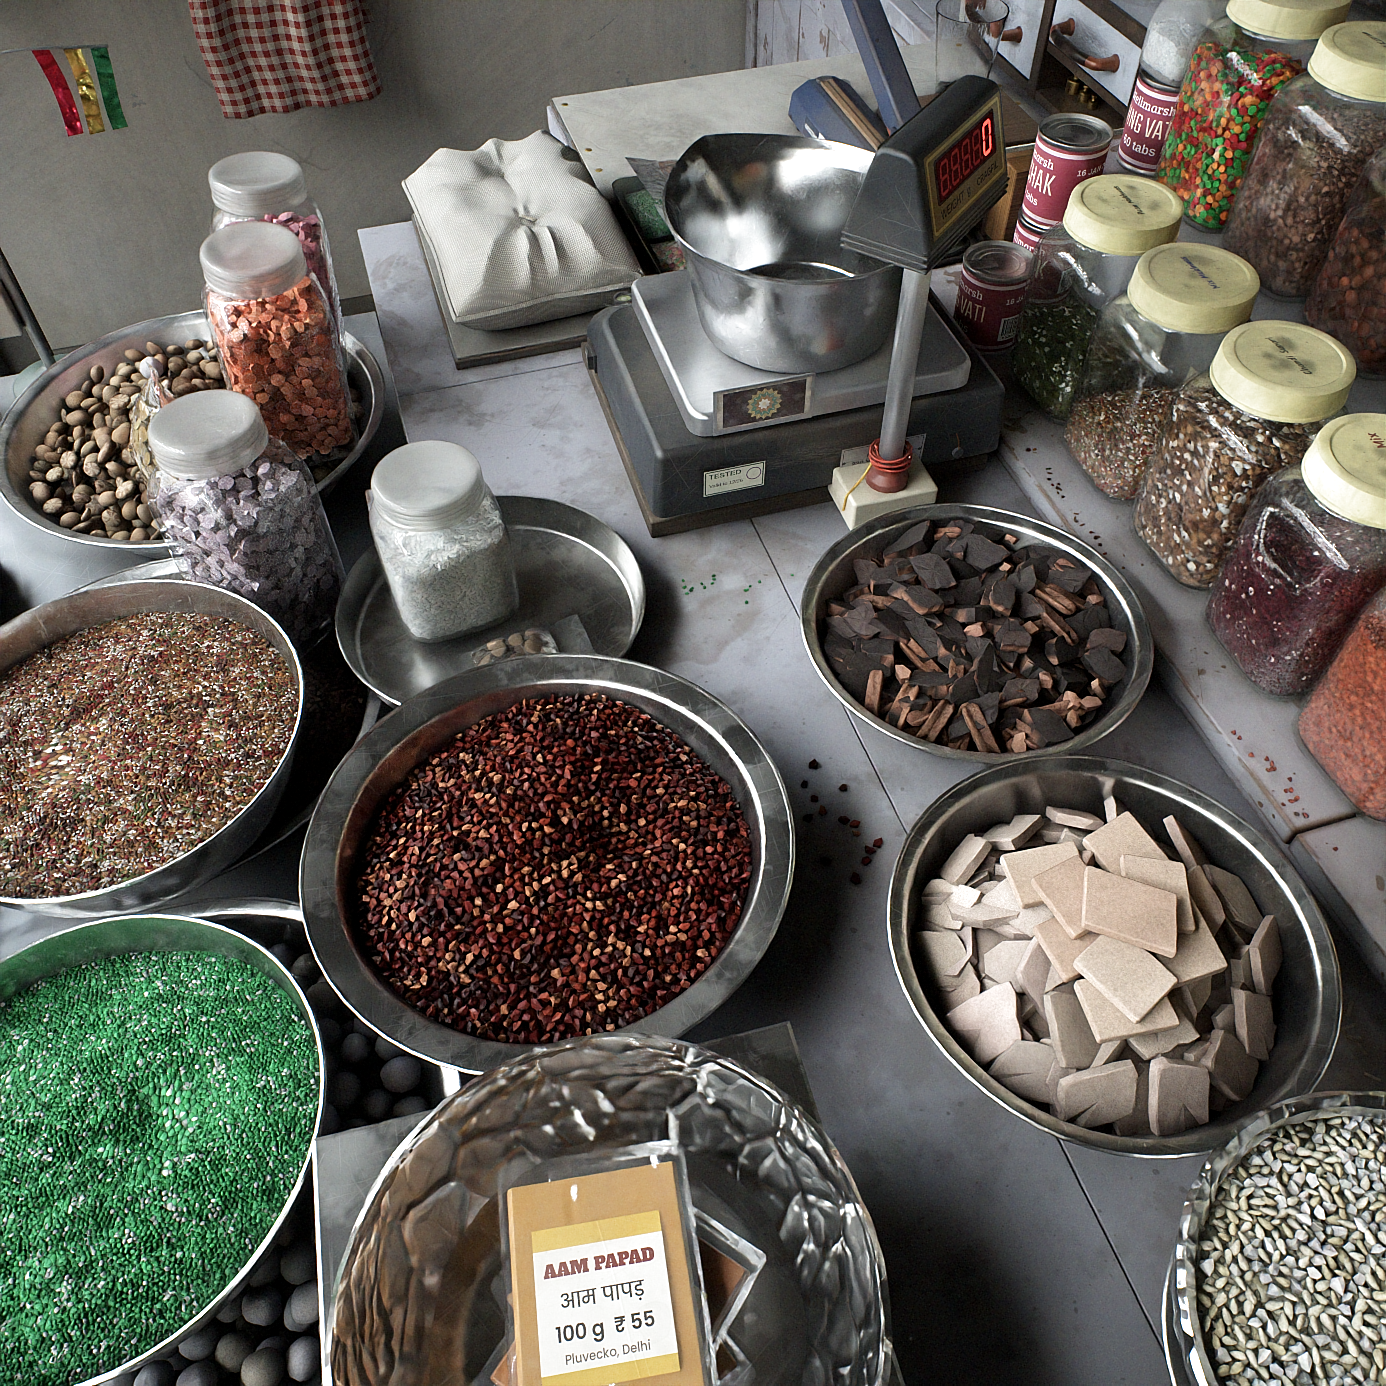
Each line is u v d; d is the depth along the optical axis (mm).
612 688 802
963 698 793
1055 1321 605
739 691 870
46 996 703
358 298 2418
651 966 684
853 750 835
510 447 1050
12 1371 572
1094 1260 623
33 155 2044
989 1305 610
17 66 1939
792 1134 512
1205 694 826
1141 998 608
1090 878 645
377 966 689
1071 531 933
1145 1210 639
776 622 914
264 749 784
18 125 2003
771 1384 499
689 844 731
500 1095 524
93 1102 650
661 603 928
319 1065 665
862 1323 469
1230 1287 521
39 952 701
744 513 981
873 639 833
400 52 2096
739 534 976
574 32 2158
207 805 758
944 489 1009
